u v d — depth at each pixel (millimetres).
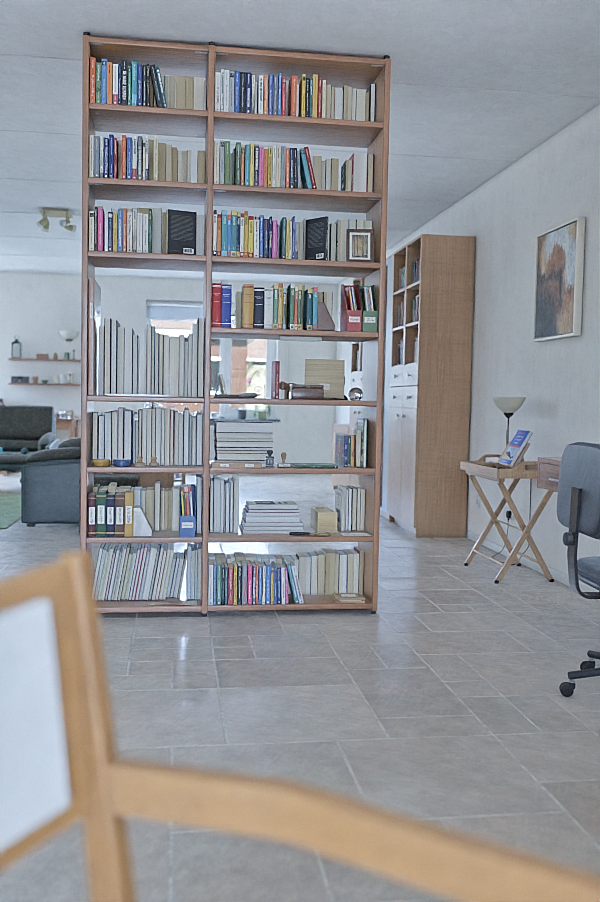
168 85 3988
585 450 2924
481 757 2460
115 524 3899
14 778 709
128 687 2996
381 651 3486
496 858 656
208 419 3915
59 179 6333
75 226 7551
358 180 4126
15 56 4045
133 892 791
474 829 2044
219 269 4114
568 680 3164
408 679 3140
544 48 3840
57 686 767
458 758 2450
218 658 3350
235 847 1941
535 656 3457
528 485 5393
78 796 775
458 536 6484
